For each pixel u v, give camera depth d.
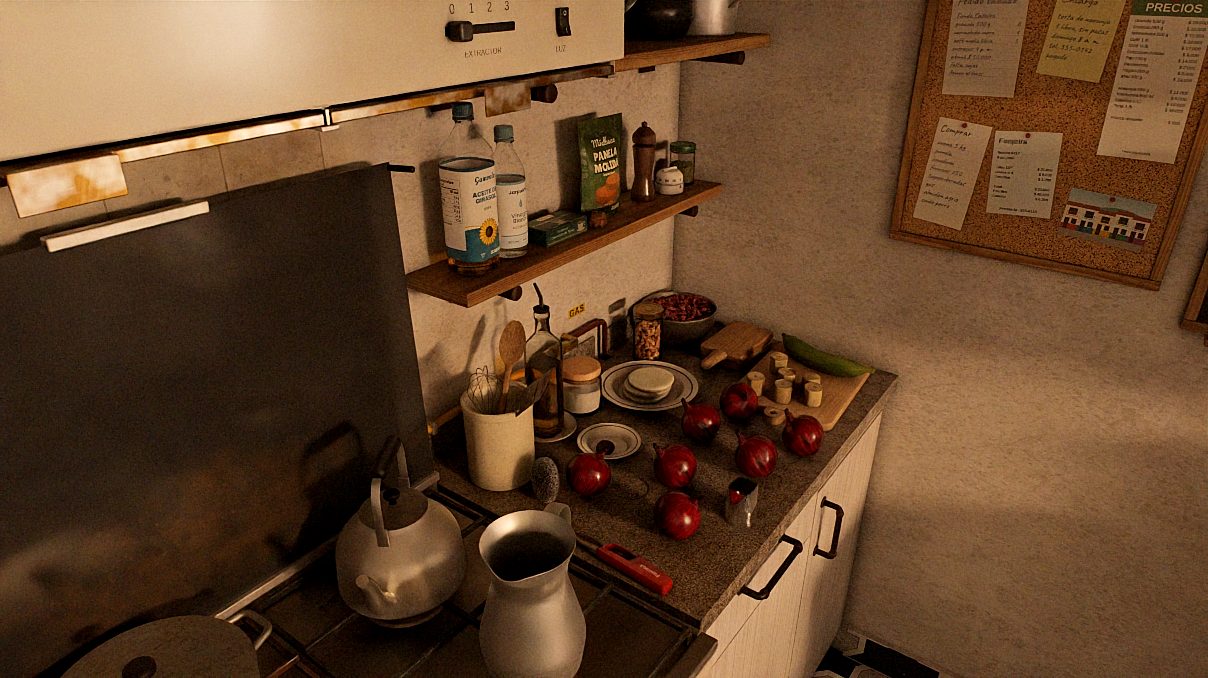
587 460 1.326
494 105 0.685
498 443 1.325
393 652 1.067
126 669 0.825
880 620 2.038
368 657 1.058
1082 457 1.578
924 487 1.822
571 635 0.944
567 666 0.947
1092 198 1.393
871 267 1.708
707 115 1.816
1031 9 1.345
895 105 1.555
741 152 1.797
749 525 1.287
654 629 1.105
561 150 1.540
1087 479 1.587
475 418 1.307
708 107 1.807
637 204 1.663
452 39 0.630
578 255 1.425
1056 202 1.431
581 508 1.329
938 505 1.816
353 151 1.138
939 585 1.891
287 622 1.114
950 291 1.622
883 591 1.999
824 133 1.663
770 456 1.367
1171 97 1.269
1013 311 1.559
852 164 1.651
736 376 1.754
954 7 1.417
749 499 1.267
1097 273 1.427
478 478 1.371
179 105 0.475
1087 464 1.577
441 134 1.276
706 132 1.833
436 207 1.310
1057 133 1.390
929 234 1.594
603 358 1.836
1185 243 1.341
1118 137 1.335
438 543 1.078
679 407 1.632
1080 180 1.395
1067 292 1.486
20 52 0.401
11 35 0.396
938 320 1.659
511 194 1.302
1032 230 1.473
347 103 0.630
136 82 0.451
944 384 1.702
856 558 2.013
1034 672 1.818
